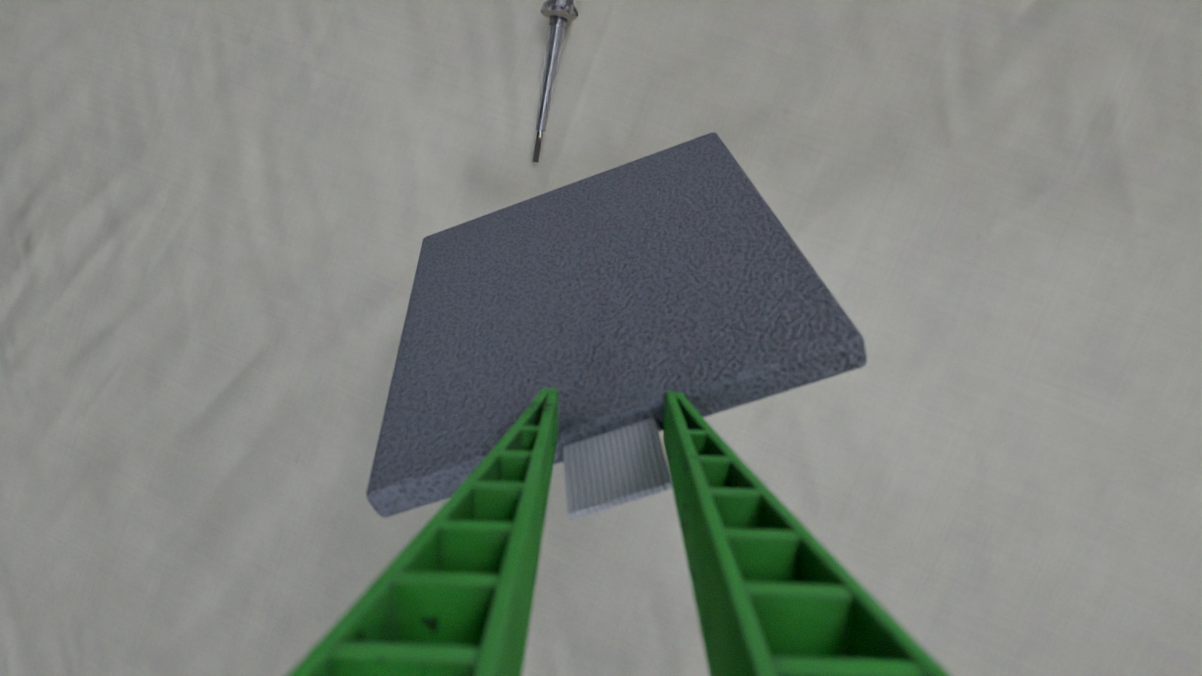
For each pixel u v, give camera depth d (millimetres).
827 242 351
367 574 403
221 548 421
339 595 407
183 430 424
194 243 420
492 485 119
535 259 256
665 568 370
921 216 342
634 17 366
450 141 387
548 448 146
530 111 378
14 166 443
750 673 76
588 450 176
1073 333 331
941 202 340
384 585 88
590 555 378
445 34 386
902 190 343
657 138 365
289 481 412
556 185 376
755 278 202
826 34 348
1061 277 331
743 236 222
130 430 432
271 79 407
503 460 133
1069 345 331
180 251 422
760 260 208
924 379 344
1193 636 324
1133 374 326
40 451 445
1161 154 322
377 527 401
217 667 424
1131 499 328
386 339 398
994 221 336
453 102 386
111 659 438
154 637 432
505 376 206
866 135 346
